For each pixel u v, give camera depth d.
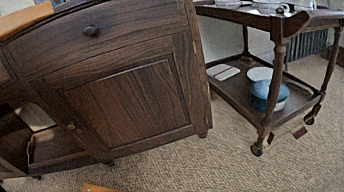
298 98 0.747
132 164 0.854
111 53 0.485
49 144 0.875
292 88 0.818
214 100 1.200
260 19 0.396
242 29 1.132
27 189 0.666
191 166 0.799
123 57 0.506
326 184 0.495
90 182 0.759
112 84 0.550
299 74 1.279
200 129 0.843
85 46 0.439
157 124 0.728
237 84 0.932
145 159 0.875
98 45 0.456
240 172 0.715
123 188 0.722
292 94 0.781
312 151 0.692
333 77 1.151
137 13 0.434
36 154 0.803
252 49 1.272
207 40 1.103
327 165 0.585
